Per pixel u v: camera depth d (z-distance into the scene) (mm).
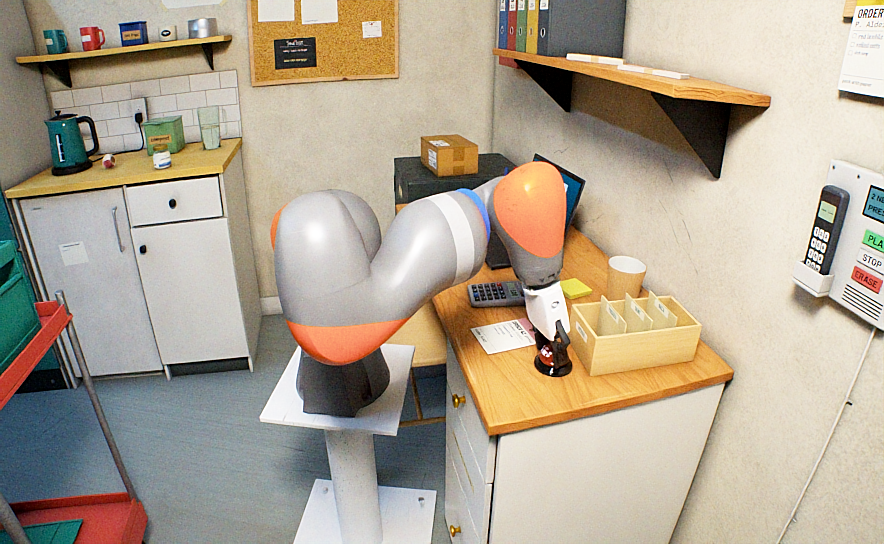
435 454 1865
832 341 792
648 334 1018
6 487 1531
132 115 2114
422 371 2251
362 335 686
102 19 1920
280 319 2668
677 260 1253
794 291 878
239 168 2265
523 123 2199
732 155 1016
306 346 672
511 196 844
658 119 1267
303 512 1598
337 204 666
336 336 663
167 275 1955
